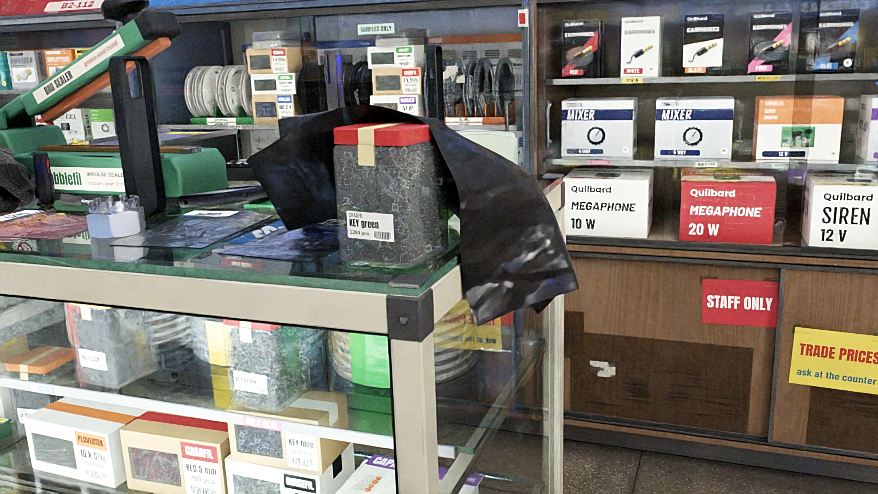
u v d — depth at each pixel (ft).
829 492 6.333
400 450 1.878
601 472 6.744
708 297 6.475
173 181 2.709
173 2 7.579
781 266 6.147
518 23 6.375
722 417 6.684
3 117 3.002
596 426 7.039
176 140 2.995
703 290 6.475
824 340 6.184
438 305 1.879
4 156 2.677
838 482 6.472
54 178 2.897
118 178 2.790
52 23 8.093
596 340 6.916
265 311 1.919
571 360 7.046
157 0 7.669
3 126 3.007
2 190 2.759
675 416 6.830
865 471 6.428
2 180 2.627
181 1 7.550
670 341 6.682
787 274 6.164
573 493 6.440
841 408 6.268
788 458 6.626
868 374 6.130
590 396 7.067
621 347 6.850
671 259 6.437
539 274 2.140
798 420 6.412
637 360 6.827
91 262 2.091
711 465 6.797
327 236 2.181
